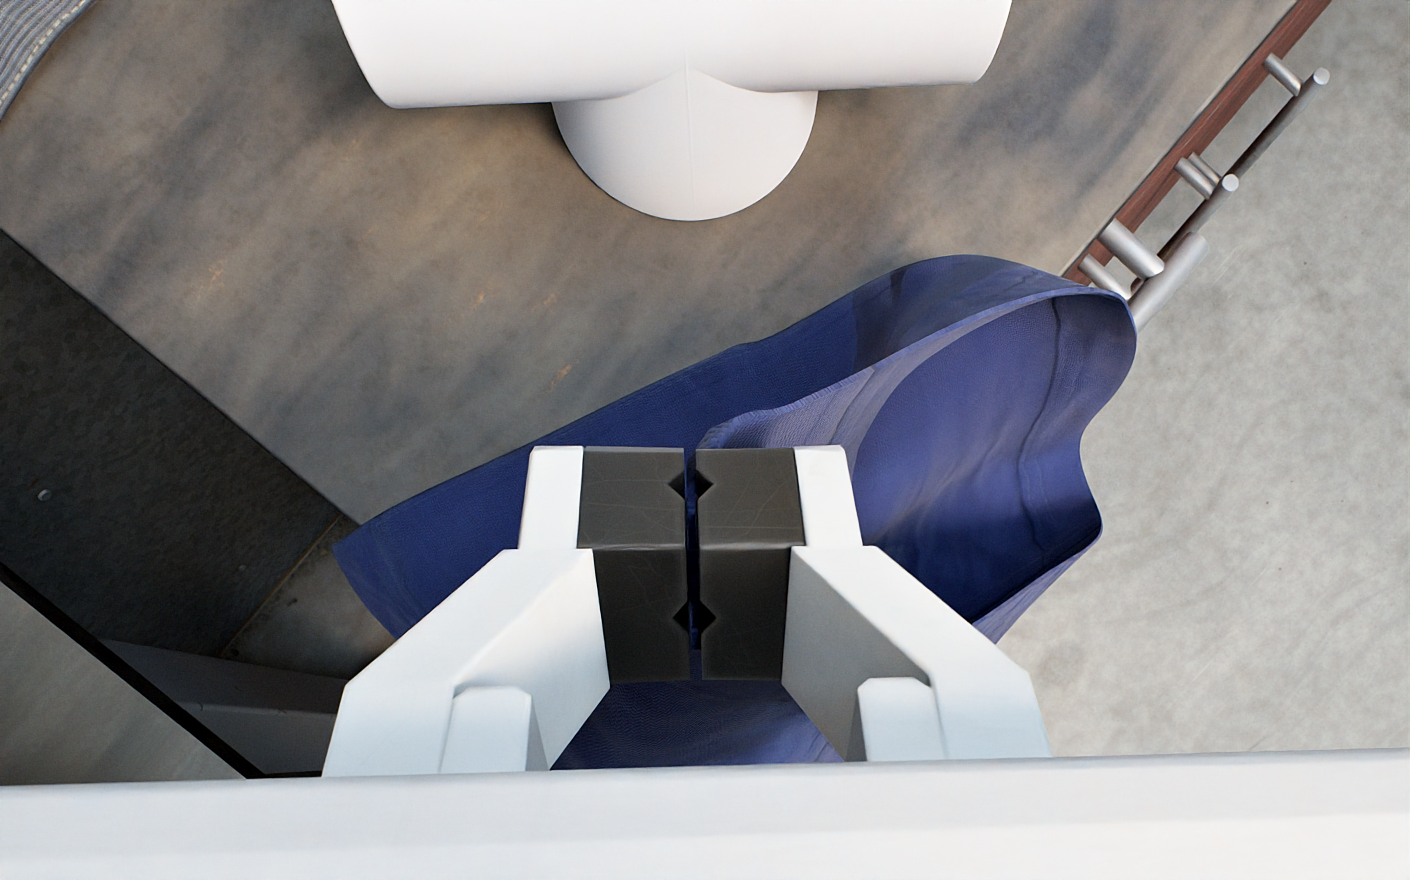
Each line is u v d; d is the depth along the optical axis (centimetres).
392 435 26.1
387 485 26.2
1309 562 119.9
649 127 22.4
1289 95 118.0
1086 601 118.5
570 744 15.9
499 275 26.2
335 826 5.7
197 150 25.6
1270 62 71.1
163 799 5.8
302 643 113.7
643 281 26.4
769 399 26.4
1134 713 119.3
